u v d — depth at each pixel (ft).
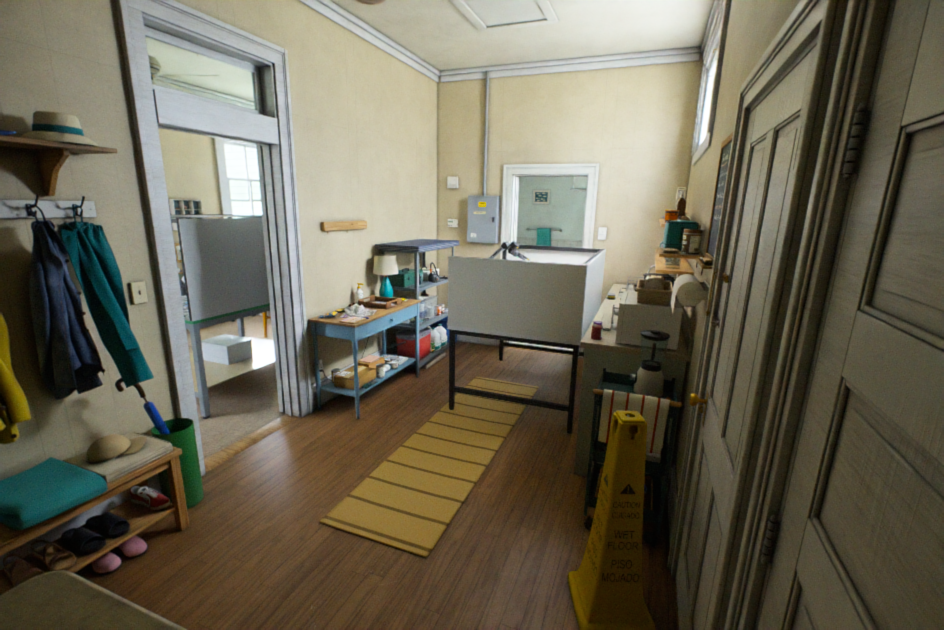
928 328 1.624
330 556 7.358
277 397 13.305
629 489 5.838
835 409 2.229
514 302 11.249
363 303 13.366
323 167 11.896
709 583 4.667
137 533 7.768
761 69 4.548
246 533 7.825
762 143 4.695
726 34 8.820
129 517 7.483
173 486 7.639
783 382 2.744
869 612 1.783
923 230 1.694
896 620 1.583
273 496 8.825
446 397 13.570
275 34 10.005
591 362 9.118
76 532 6.788
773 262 3.610
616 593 6.098
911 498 1.580
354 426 11.675
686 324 9.492
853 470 2.003
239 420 11.856
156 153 7.867
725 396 4.879
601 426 7.346
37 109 6.364
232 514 8.292
